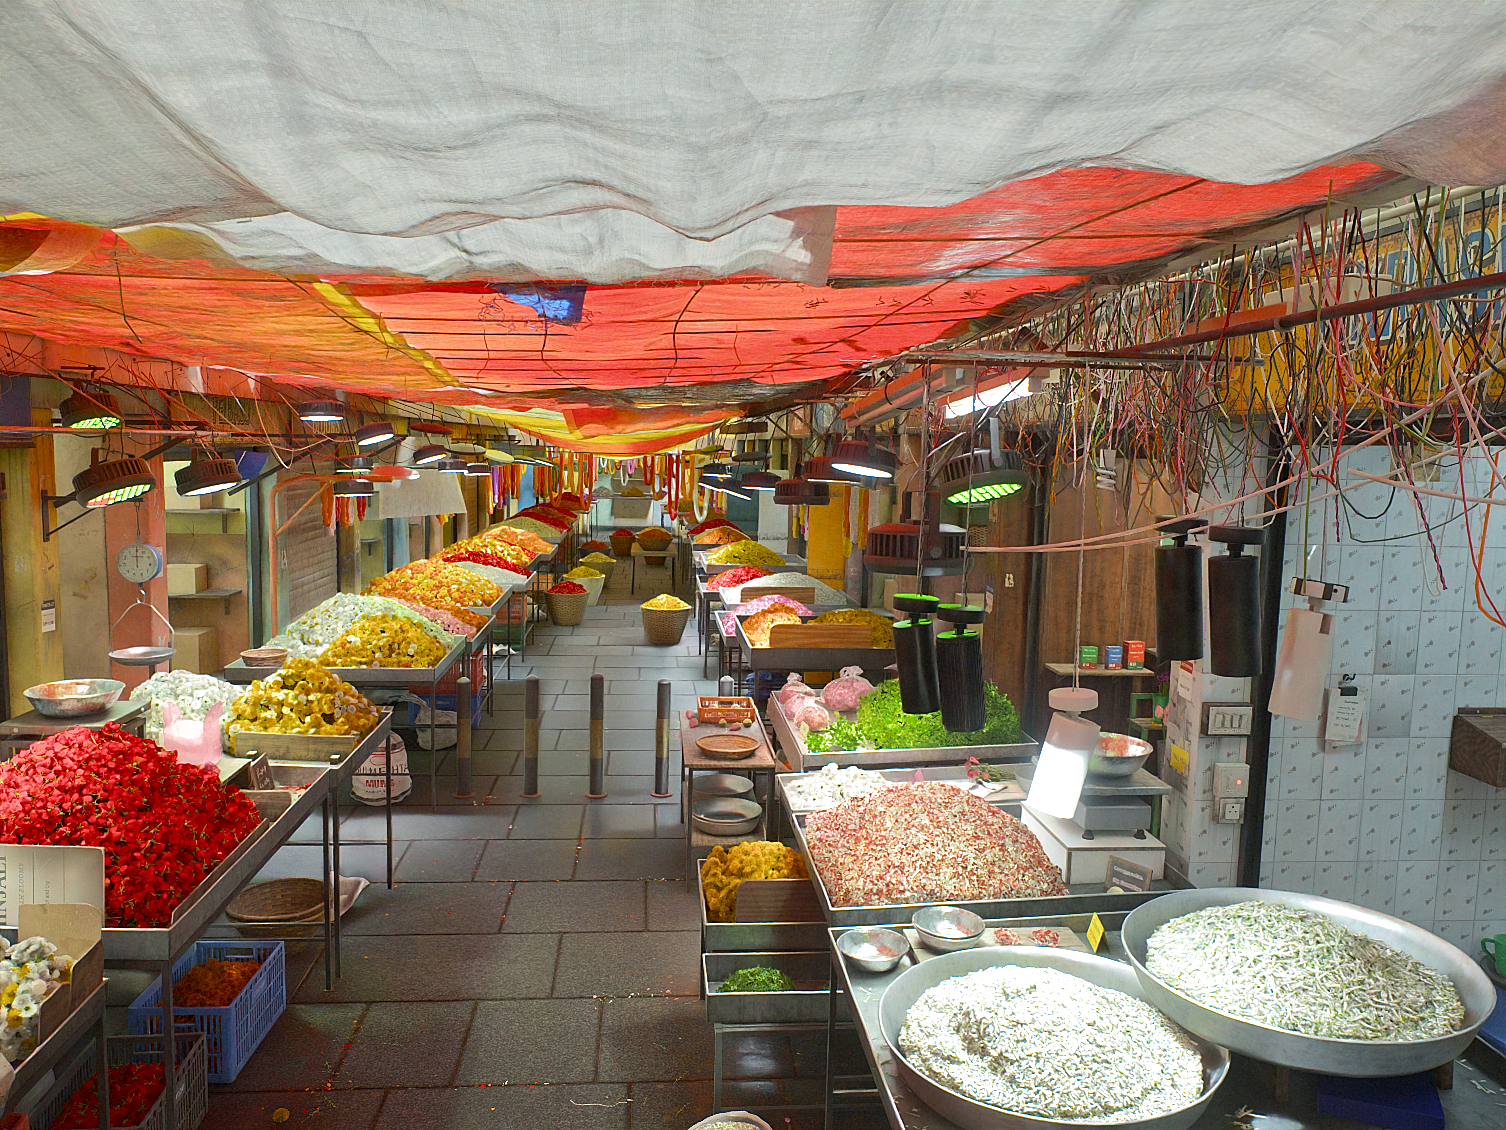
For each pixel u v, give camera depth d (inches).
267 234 62.81
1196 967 106.29
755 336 145.39
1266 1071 103.95
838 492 419.20
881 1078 105.25
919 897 140.43
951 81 25.43
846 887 143.70
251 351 182.36
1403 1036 97.45
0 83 26.58
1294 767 152.83
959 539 110.07
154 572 212.21
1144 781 154.46
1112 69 24.65
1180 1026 112.12
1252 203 70.71
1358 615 151.18
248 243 64.17
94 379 189.84
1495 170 30.79
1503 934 150.71
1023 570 238.82
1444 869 156.41
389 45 22.21
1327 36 24.53
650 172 28.58
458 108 25.01
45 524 210.39
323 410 256.30
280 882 205.76
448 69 23.04
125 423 213.00
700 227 33.20
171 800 137.73
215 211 45.65
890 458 166.86
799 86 24.14
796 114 26.12
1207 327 96.73
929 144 29.25
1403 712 153.29
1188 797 153.65
